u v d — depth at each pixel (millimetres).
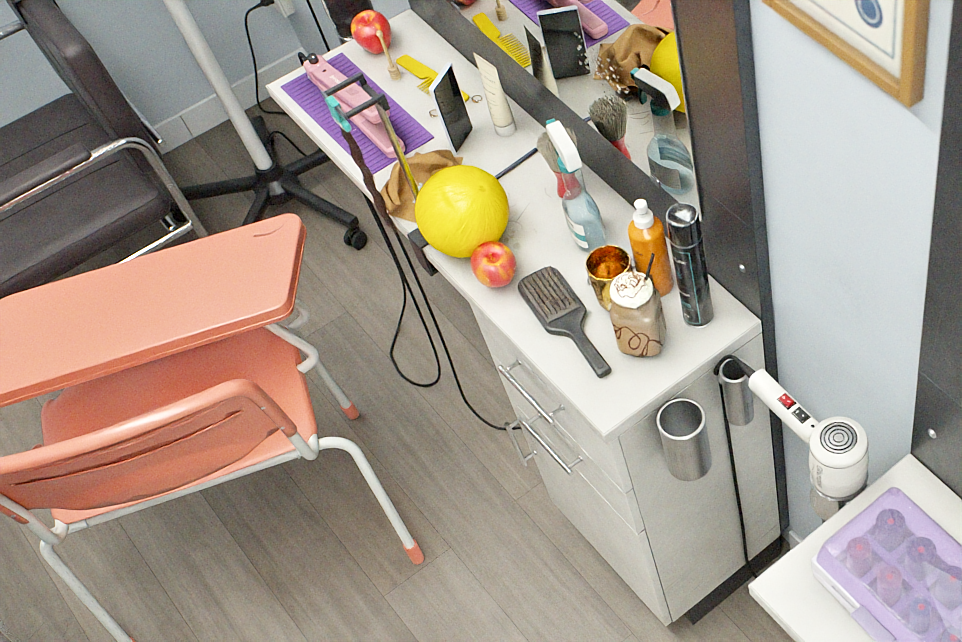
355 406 2988
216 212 3348
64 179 2805
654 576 2359
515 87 2266
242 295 2293
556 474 2475
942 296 1512
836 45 1370
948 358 1596
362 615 2687
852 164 1546
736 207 1826
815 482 1842
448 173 1995
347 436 2941
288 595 2718
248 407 2160
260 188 3237
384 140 2229
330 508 2835
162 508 2847
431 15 2393
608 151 2095
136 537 2807
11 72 3062
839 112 1496
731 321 2015
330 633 2666
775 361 2138
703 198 1901
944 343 1580
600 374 1949
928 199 1458
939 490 1833
